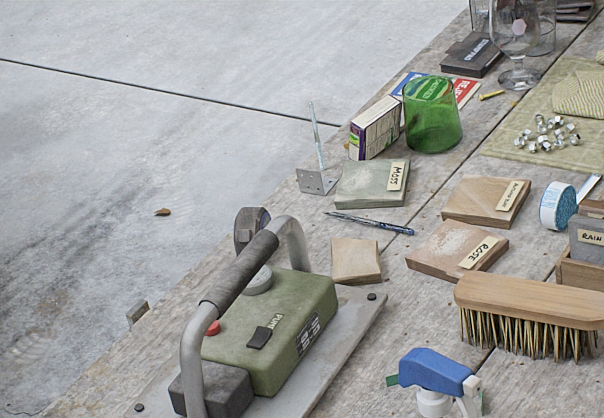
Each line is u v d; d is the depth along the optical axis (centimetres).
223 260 193.5
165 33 431.0
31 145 388.0
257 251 166.6
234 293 162.2
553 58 223.7
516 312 163.4
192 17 437.0
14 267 340.4
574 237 170.4
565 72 218.7
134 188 360.8
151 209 351.4
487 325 167.8
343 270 184.3
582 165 197.1
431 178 201.5
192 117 385.8
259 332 165.8
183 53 418.0
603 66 218.3
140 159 372.1
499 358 167.8
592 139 202.1
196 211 347.3
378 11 419.5
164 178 362.4
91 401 173.6
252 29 423.4
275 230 170.0
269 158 361.9
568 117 207.9
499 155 202.6
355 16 419.3
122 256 336.7
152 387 170.2
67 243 345.2
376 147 206.4
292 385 166.3
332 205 200.1
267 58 406.6
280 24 423.1
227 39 420.7
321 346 171.3
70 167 374.8
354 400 166.0
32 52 435.8
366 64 394.1
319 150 205.9
